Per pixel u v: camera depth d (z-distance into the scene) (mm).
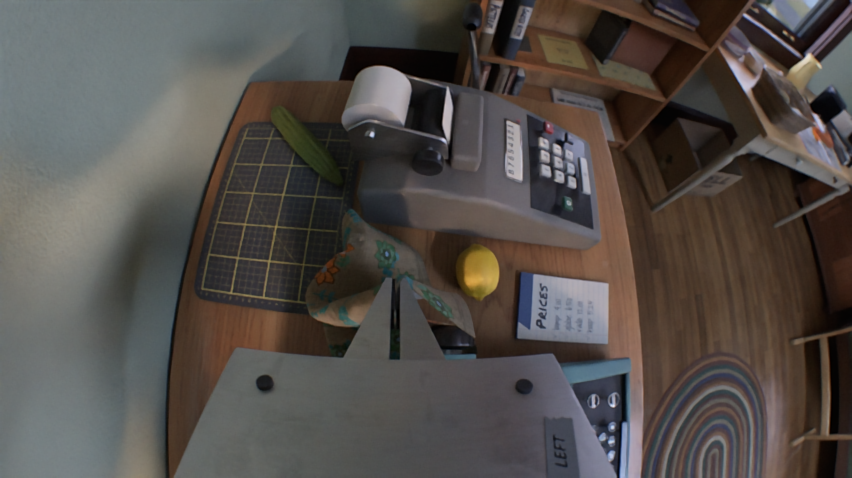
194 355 342
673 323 1230
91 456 166
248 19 492
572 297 431
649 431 1033
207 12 365
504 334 409
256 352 102
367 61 1442
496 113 402
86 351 202
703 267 1362
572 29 1201
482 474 71
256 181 445
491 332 408
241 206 428
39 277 151
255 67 570
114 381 237
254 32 529
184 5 307
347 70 1337
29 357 125
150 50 272
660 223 1422
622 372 346
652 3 848
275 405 83
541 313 418
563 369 303
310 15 810
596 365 327
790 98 795
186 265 416
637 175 1515
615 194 515
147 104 293
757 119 766
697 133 1491
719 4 765
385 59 1434
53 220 171
